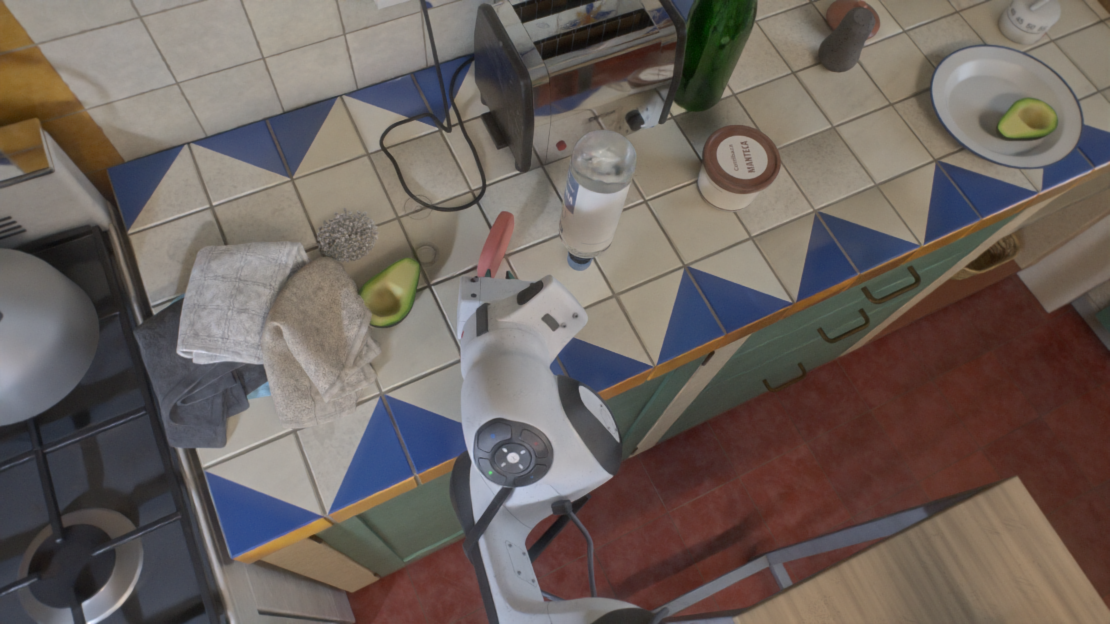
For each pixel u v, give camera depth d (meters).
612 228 0.853
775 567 1.596
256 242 0.886
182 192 0.978
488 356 0.691
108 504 0.841
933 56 1.170
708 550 1.728
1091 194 1.591
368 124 1.042
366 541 1.136
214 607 0.779
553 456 0.645
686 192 1.037
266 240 0.960
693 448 1.820
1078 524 1.819
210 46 0.894
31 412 0.824
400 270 0.926
